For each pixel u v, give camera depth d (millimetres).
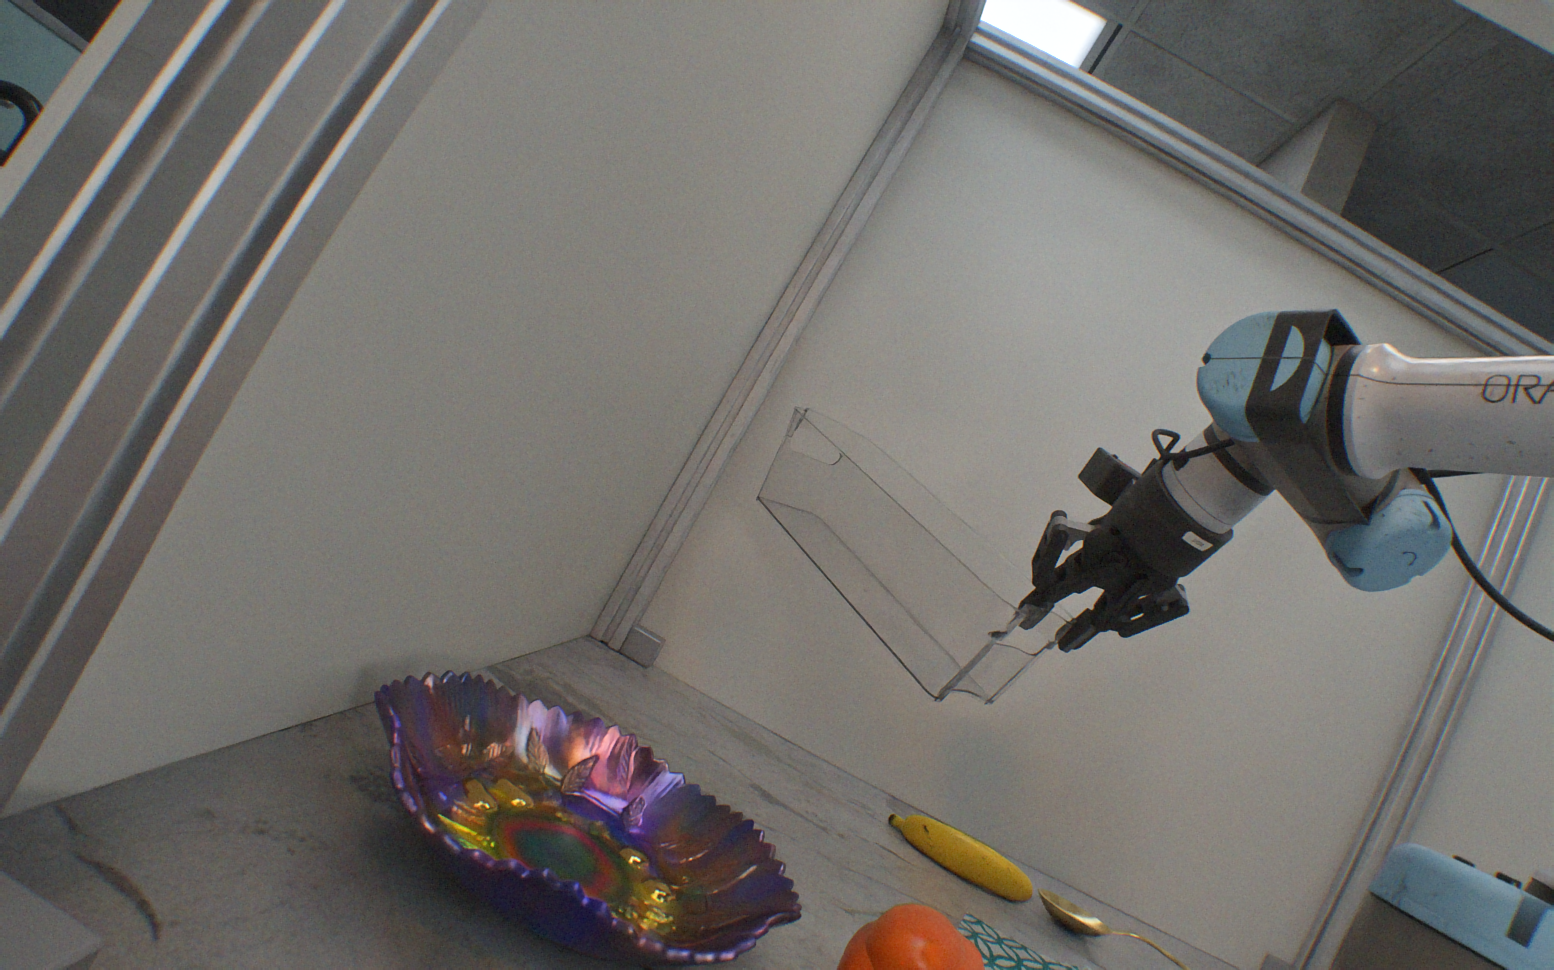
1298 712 964
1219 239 1038
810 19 539
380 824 325
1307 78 1881
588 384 519
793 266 954
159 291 142
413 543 393
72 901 201
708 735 786
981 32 1035
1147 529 536
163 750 270
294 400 255
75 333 138
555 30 284
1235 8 1812
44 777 221
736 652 969
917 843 761
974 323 1020
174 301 147
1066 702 964
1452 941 186
